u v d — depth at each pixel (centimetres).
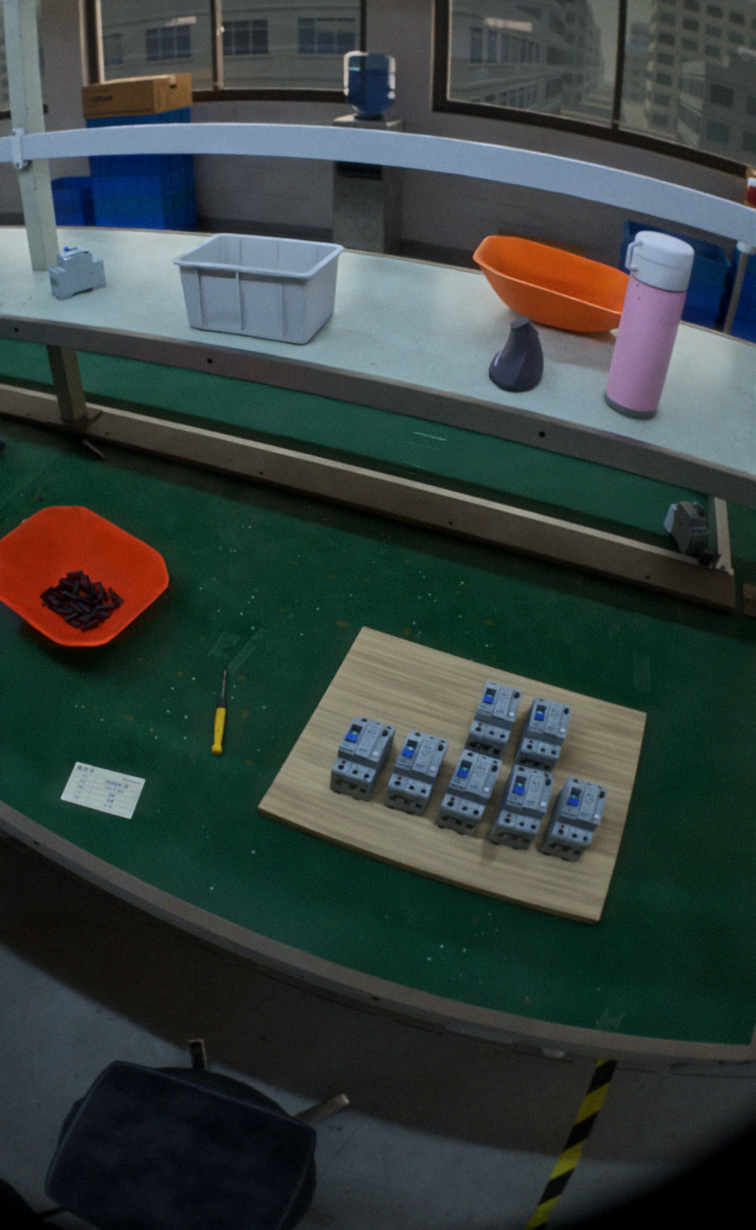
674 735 79.1
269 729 83.0
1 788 74.8
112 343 91.6
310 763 77.3
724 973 52.6
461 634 94.3
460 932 61.9
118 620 95.3
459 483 120.2
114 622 95.1
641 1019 50.7
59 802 74.0
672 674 86.8
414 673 87.2
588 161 339.5
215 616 97.4
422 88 352.0
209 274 83.9
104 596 98.8
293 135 81.0
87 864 67.9
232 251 93.3
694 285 307.7
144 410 139.6
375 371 80.9
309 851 70.3
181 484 120.5
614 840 67.0
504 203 378.7
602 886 62.7
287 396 142.8
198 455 125.0
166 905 64.6
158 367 153.9
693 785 72.9
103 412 137.3
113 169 403.4
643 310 66.0
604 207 352.7
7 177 507.6
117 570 101.3
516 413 73.8
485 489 118.9
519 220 381.5
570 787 66.1
